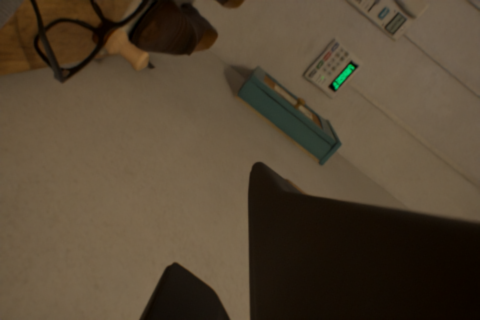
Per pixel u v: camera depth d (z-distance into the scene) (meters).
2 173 0.329
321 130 1.115
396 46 1.399
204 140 0.683
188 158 0.581
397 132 1.486
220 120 0.841
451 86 1.424
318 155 1.136
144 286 0.330
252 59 1.451
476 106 1.437
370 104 1.464
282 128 1.122
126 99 0.604
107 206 0.378
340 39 1.407
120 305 0.300
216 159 0.650
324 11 1.385
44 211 0.325
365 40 1.401
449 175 1.517
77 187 0.372
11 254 0.277
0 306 0.247
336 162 1.343
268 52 1.439
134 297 0.314
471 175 1.510
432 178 1.526
